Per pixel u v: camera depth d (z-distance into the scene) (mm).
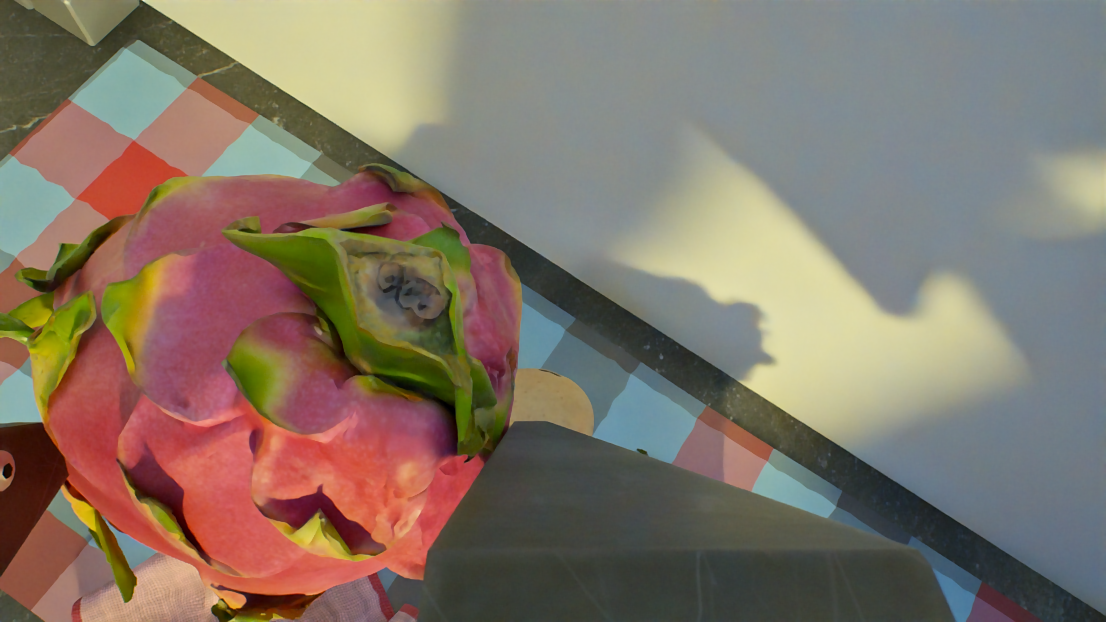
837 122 237
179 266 110
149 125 425
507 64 305
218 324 107
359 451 96
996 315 267
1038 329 261
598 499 57
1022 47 187
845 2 203
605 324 421
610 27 258
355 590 360
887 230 263
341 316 100
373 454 95
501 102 329
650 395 411
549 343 413
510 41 293
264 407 95
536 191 374
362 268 90
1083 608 403
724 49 238
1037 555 391
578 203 361
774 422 415
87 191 409
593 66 278
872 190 252
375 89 381
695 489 61
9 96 421
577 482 65
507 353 110
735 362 404
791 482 405
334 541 102
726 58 241
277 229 109
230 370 92
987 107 205
